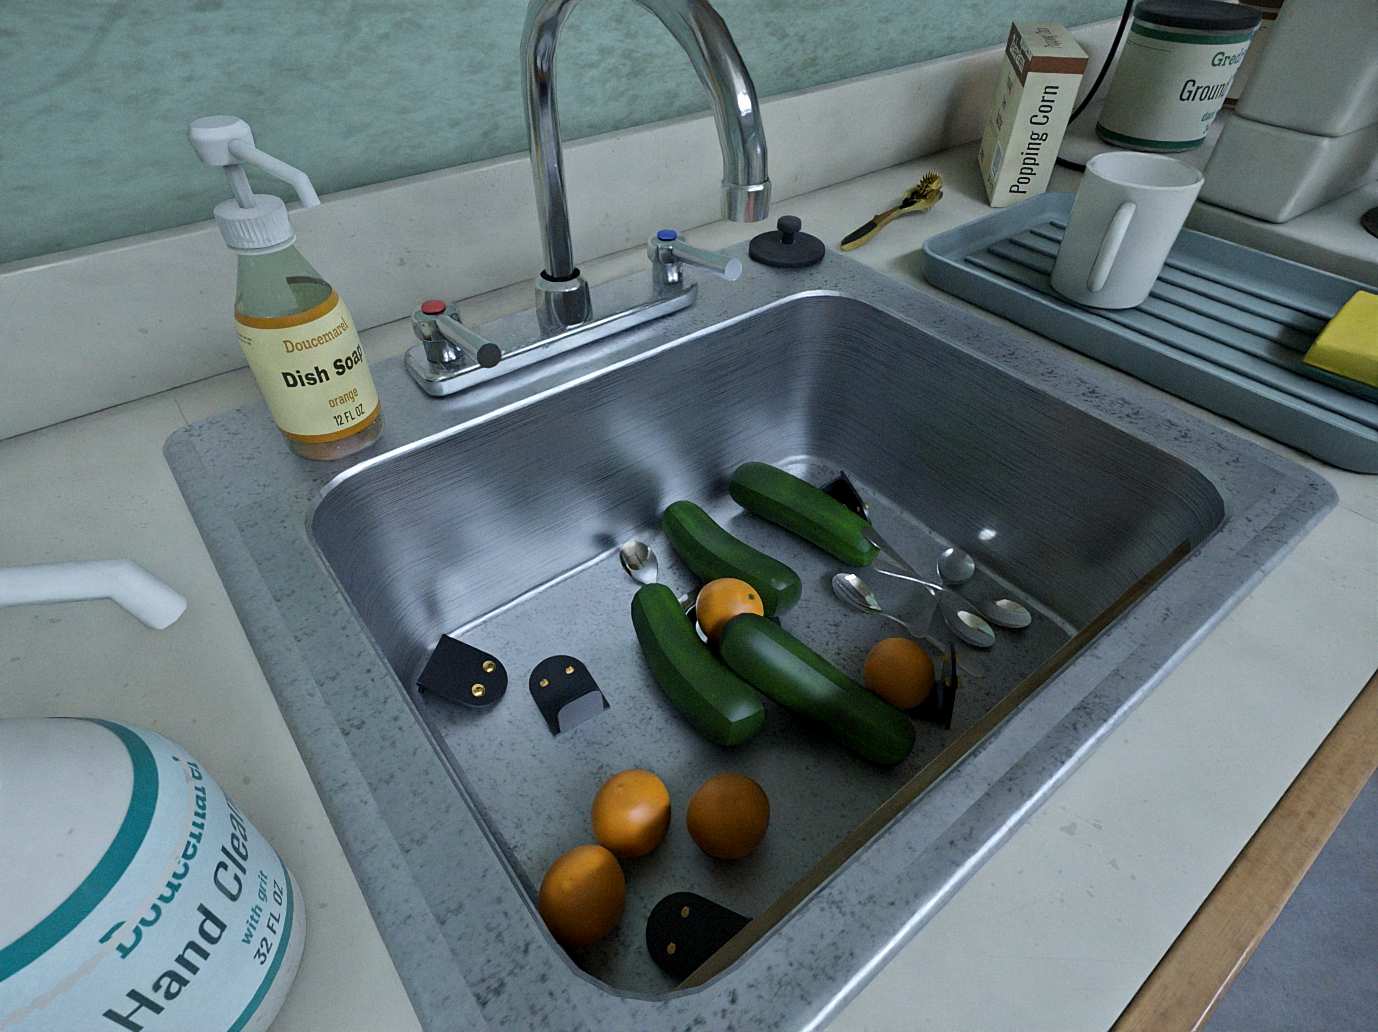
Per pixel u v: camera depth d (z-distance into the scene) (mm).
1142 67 896
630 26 627
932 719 541
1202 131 923
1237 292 651
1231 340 583
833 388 710
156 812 206
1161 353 533
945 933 283
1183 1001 268
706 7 341
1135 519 533
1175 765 334
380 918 283
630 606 619
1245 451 494
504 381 550
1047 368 568
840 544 634
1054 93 726
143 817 203
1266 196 660
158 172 488
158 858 202
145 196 490
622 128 673
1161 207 558
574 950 433
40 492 461
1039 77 719
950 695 513
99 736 211
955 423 622
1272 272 651
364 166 560
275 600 396
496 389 542
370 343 592
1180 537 501
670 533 645
